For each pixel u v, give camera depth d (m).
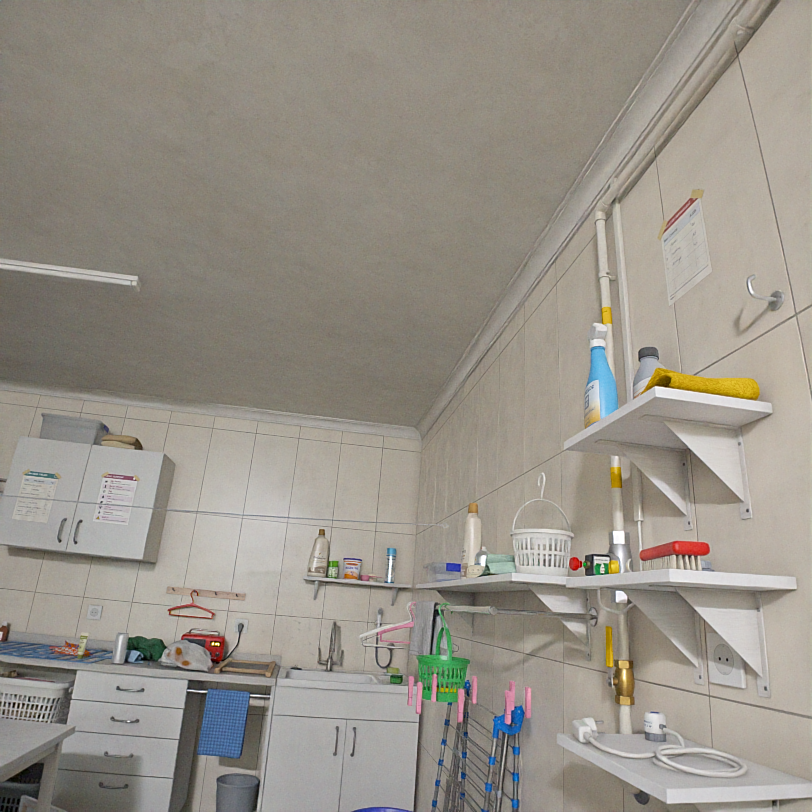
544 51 1.291
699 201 1.170
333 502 3.933
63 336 3.035
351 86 1.425
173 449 3.864
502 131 1.530
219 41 1.321
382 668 3.635
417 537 3.884
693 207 1.190
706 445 0.964
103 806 2.663
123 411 3.888
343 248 2.105
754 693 0.861
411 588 3.832
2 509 3.242
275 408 3.953
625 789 1.098
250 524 3.791
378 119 1.522
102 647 3.380
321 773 2.881
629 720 1.135
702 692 0.978
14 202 1.948
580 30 1.233
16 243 2.197
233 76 1.415
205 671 2.944
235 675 2.934
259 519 3.811
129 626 3.461
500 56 1.313
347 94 1.450
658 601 1.024
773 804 0.781
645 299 1.347
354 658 3.627
